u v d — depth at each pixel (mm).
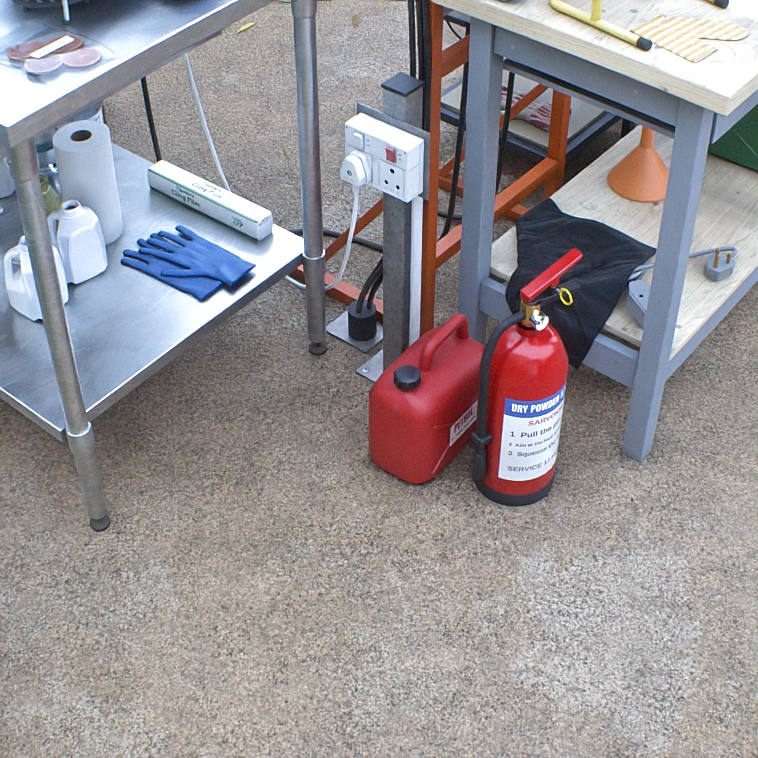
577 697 2151
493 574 2339
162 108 3442
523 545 2386
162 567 2350
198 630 2251
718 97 1891
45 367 2358
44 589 2311
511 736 2099
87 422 2234
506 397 2272
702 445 2561
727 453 2545
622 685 2166
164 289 2512
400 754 2076
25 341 2409
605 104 2157
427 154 2258
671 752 2070
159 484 2492
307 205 2485
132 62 1889
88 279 2536
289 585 2322
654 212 2695
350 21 3777
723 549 2373
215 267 2533
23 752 2068
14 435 2584
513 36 2157
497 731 2106
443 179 3148
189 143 3319
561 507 2450
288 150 3291
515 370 2237
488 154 2353
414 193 2295
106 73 1857
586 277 2535
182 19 1957
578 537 2398
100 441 2573
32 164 1855
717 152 2828
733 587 2310
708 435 2581
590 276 2538
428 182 2296
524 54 2164
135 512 2442
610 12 2057
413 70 2323
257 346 2768
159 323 2442
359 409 2635
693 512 2438
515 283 2517
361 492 2479
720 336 2791
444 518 2433
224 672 2189
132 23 1952
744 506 2447
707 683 2165
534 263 2551
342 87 3508
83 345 2400
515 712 2132
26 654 2209
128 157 2836
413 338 2579
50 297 2022
